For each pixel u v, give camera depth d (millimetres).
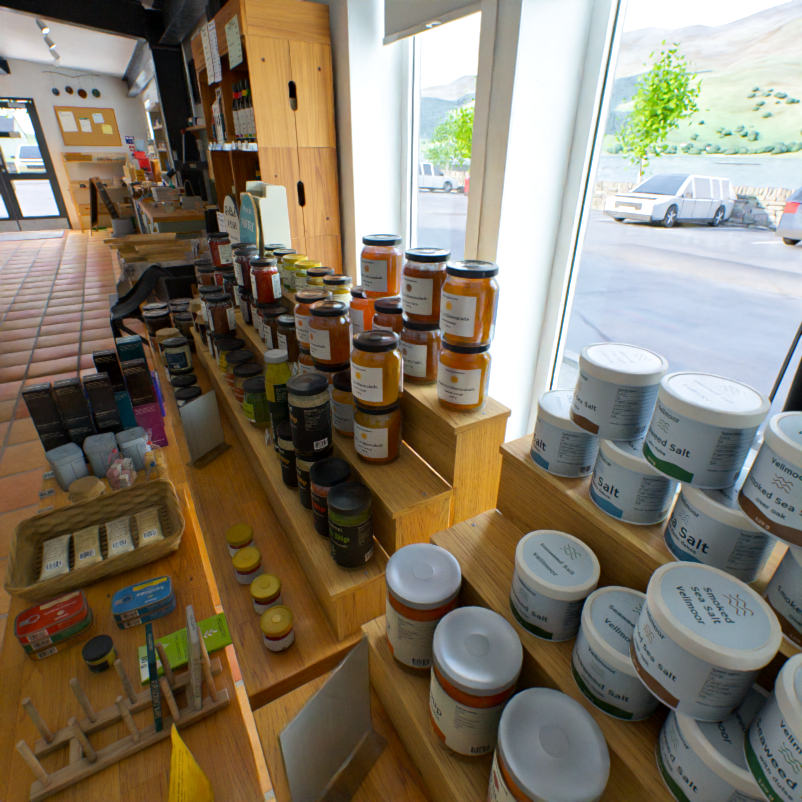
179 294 2402
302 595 757
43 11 3720
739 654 297
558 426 504
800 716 265
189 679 794
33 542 1076
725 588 343
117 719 750
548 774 346
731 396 386
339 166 2046
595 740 365
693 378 417
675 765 346
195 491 984
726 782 312
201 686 804
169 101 4345
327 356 791
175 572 1019
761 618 321
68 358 3424
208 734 738
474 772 454
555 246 1402
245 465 1067
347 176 2001
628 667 369
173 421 1236
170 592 916
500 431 680
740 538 376
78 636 864
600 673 392
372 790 527
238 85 1998
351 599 665
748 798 308
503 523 610
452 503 702
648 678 347
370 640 575
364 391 658
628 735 389
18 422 2623
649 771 367
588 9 1135
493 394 1533
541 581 437
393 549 670
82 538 1061
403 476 696
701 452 382
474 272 564
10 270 5848
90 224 8039
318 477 674
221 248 1432
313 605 740
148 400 1506
